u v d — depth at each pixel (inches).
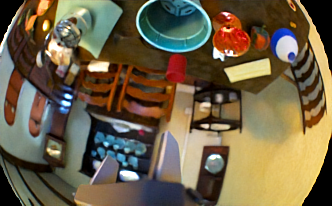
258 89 24.48
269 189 22.72
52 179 49.46
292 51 8.67
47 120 62.24
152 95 37.58
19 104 30.83
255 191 30.23
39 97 54.89
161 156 3.72
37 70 44.37
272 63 15.81
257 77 21.03
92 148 71.14
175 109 83.48
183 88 87.99
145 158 71.42
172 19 13.85
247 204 29.92
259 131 42.86
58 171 62.50
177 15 14.11
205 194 64.68
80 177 64.23
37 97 52.62
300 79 16.60
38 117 55.01
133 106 36.59
